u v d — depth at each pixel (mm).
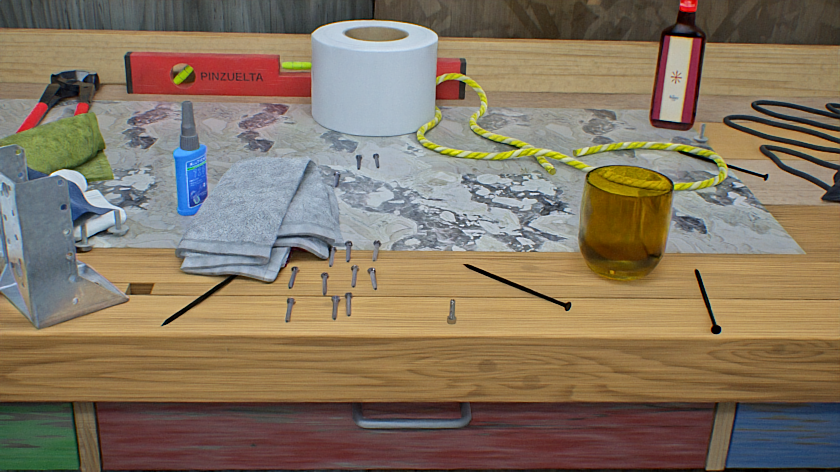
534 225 998
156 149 1155
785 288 894
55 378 801
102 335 788
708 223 1016
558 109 1341
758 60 1407
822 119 1342
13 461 952
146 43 1357
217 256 881
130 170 1094
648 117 1323
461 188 1079
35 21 1397
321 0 1404
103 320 805
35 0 1386
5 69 1363
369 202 1036
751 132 1271
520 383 824
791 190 1107
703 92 1422
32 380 801
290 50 1370
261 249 871
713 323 822
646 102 1385
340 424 952
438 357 810
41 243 764
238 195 924
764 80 1419
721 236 988
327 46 1197
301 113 1290
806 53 1406
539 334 808
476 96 1385
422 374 816
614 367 821
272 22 1413
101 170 1080
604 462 985
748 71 1413
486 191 1073
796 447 988
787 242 981
